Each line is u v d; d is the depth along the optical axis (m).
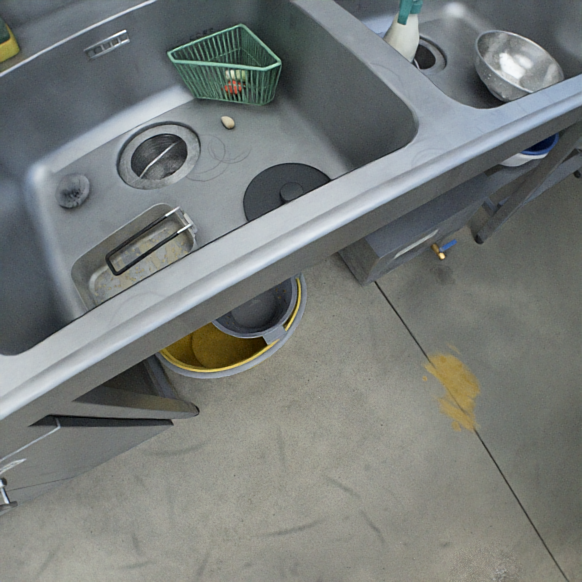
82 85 0.516
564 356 1.152
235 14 0.553
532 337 1.173
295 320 0.931
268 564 0.949
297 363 1.141
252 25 0.571
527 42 0.624
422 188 0.368
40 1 0.443
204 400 1.101
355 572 0.943
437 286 1.224
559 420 1.083
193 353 1.139
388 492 1.023
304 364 1.140
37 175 0.581
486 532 0.974
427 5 0.727
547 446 1.057
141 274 0.534
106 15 0.450
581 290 1.229
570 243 1.289
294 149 0.605
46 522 0.951
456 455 1.056
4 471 0.478
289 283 0.930
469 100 0.657
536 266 1.255
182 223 0.513
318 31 0.444
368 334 1.172
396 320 1.187
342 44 0.422
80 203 0.572
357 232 0.378
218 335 1.159
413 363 1.145
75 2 0.467
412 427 1.084
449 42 0.717
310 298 1.205
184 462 1.041
